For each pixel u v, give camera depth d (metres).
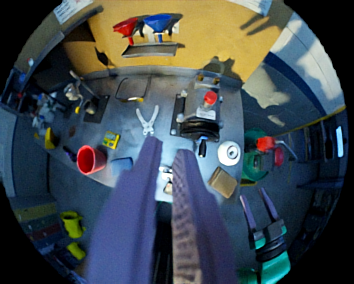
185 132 0.288
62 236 0.739
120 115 0.427
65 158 0.391
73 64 0.322
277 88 0.347
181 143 0.399
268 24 0.082
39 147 0.979
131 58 0.367
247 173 0.564
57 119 0.445
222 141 0.397
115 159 0.376
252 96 0.503
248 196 1.136
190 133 0.277
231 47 0.244
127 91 0.452
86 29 0.149
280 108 0.482
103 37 0.225
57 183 1.175
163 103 0.433
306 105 0.290
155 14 0.165
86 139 0.409
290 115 0.487
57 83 0.441
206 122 0.259
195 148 0.394
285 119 0.568
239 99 0.436
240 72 0.345
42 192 0.868
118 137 0.394
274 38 0.116
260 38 0.152
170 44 0.287
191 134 0.283
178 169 0.059
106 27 0.182
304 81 0.177
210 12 0.136
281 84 0.306
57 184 1.170
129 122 0.419
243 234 0.991
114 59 0.362
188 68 0.403
